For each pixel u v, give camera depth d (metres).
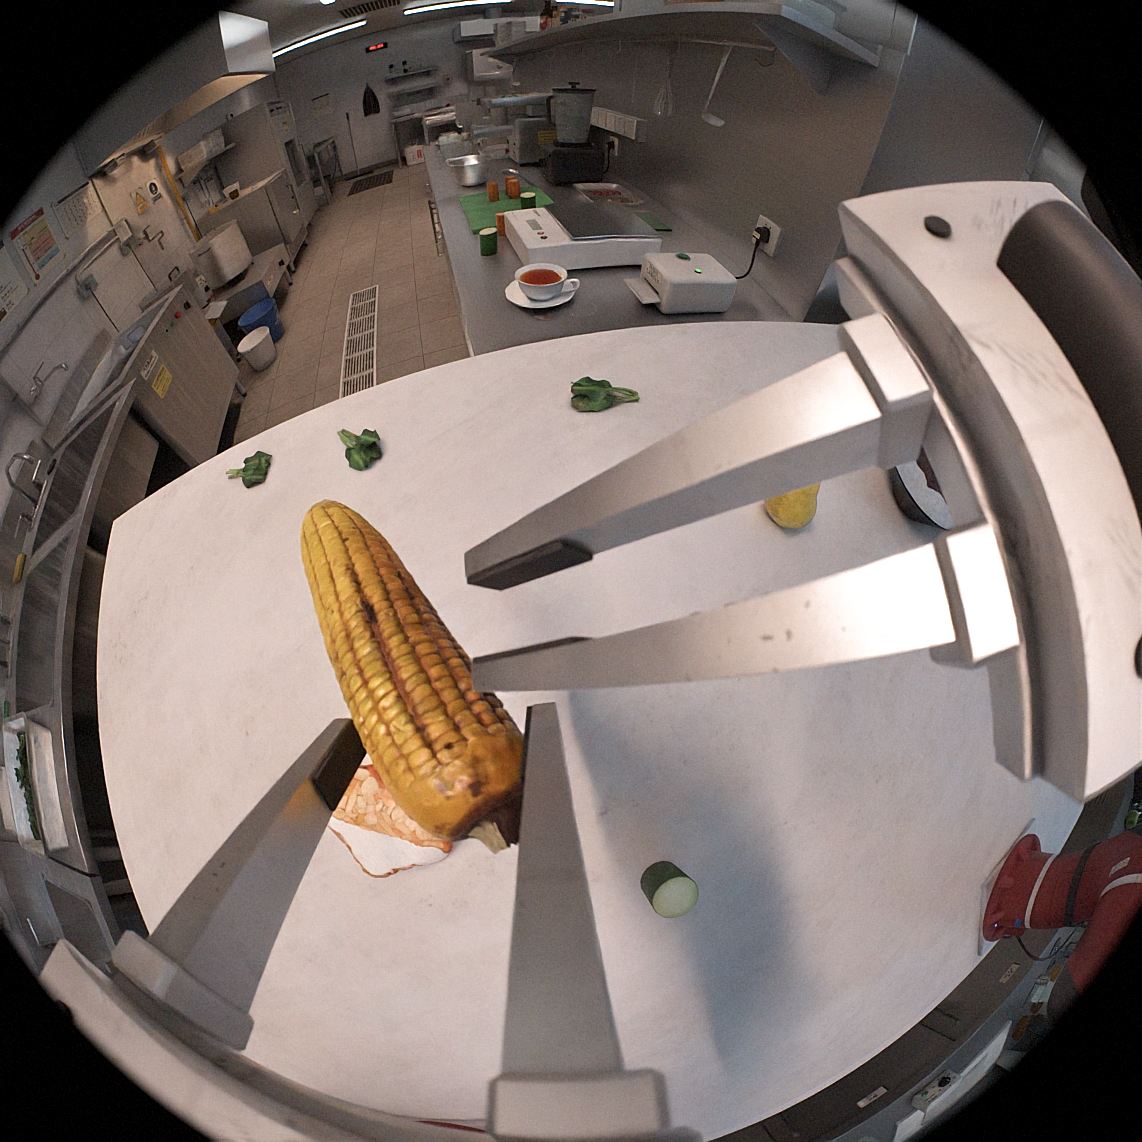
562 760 0.097
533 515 0.101
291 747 0.386
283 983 0.260
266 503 0.498
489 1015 0.279
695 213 0.909
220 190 1.589
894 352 0.051
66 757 0.368
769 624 0.064
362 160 3.550
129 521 0.491
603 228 0.745
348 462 0.520
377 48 1.647
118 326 1.007
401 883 0.340
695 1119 0.178
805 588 0.061
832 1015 0.246
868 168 0.346
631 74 0.672
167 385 1.060
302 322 2.059
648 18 0.274
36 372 0.466
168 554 0.468
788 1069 0.209
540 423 0.542
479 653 0.433
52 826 0.249
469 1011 0.279
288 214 1.939
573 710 0.414
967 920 0.265
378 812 0.339
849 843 0.351
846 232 0.053
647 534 0.099
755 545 0.484
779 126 0.442
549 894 0.058
